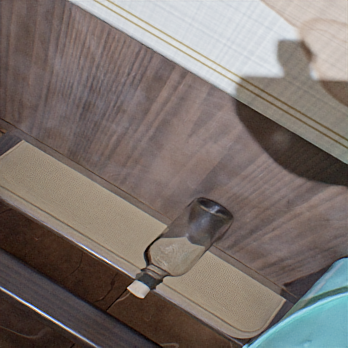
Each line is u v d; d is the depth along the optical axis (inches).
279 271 26.79
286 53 15.34
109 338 32.00
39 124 27.06
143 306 46.32
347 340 19.06
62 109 24.66
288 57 15.42
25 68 23.34
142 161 24.87
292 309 21.67
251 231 24.99
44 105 25.20
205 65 17.39
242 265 28.41
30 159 32.92
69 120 25.18
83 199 32.45
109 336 32.05
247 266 28.20
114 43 18.95
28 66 23.09
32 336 43.94
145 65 19.08
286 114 17.34
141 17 17.09
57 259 46.42
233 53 16.36
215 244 28.05
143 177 26.10
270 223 23.55
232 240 26.70
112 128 23.81
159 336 45.69
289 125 17.69
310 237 22.79
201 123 20.20
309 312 20.56
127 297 46.34
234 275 32.37
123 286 46.61
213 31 16.06
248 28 15.30
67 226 31.70
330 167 18.49
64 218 31.85
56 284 32.71
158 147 23.16
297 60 15.34
